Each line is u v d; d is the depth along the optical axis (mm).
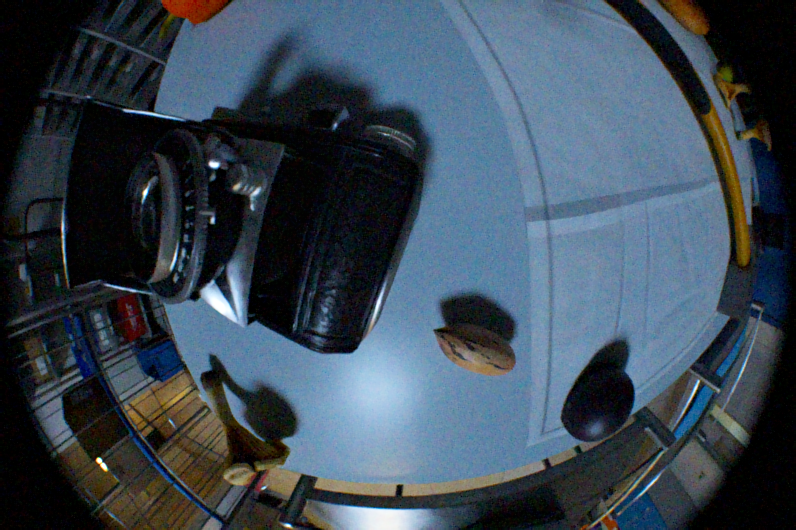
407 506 138
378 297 75
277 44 85
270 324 74
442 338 86
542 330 93
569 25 60
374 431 115
